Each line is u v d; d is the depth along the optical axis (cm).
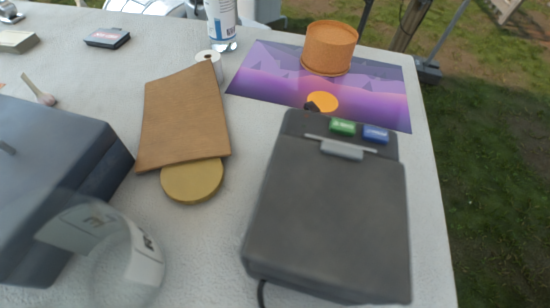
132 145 38.2
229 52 54.7
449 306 24.6
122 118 41.9
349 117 42.1
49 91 46.6
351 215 18.3
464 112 148.3
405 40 143.0
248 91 46.1
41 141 27.0
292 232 17.5
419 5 125.8
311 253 16.6
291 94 45.7
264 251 16.7
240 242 29.2
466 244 97.7
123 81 48.3
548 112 149.7
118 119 41.7
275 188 19.7
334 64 46.8
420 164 36.2
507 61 187.7
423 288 25.8
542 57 193.7
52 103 43.5
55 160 25.3
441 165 123.0
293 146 22.4
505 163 121.9
